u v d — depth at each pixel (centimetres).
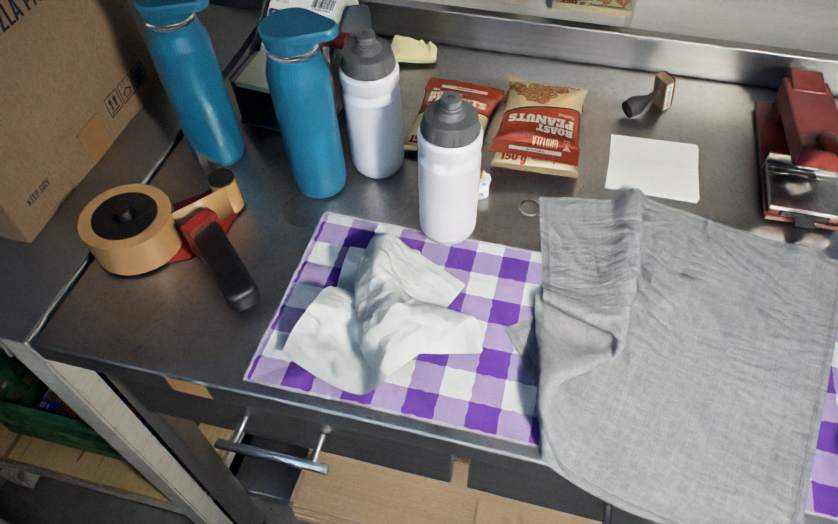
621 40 98.4
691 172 87.6
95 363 71.8
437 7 102.5
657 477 62.1
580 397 67.2
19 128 75.9
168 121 95.2
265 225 82.7
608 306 72.1
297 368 69.8
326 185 83.2
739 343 71.1
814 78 88.0
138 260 75.6
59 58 79.8
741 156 89.7
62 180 84.2
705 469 62.6
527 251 79.6
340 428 73.0
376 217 83.5
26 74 75.4
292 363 70.2
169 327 73.3
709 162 89.0
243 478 129.3
